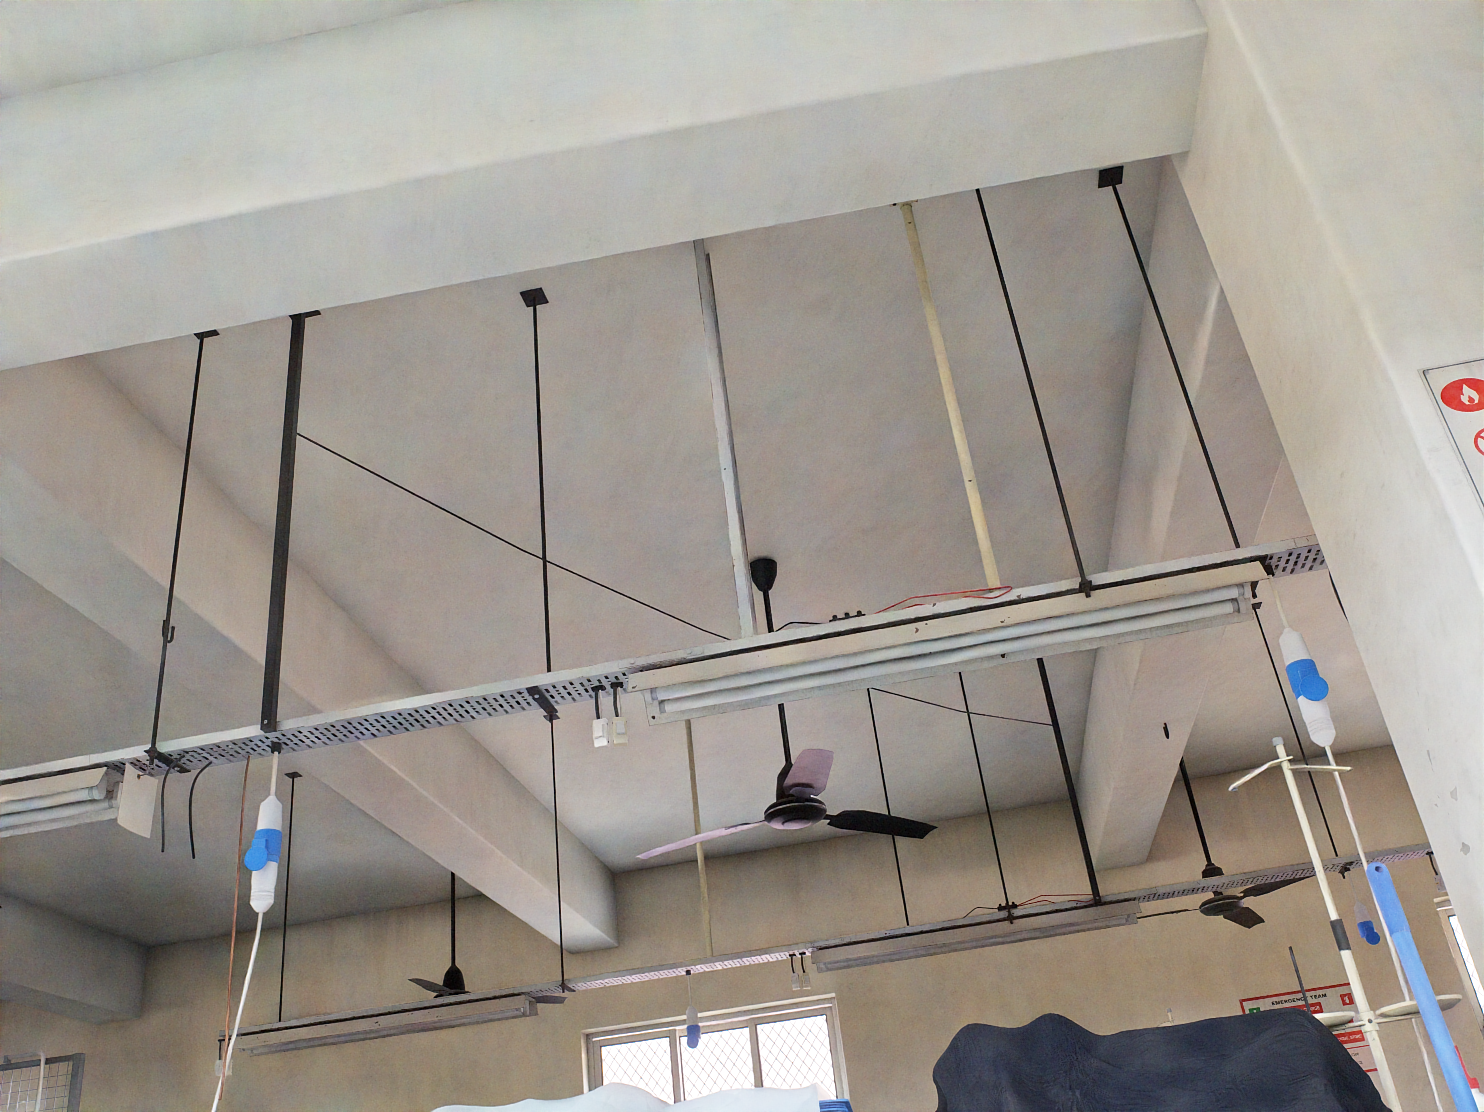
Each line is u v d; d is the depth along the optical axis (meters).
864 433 4.116
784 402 3.924
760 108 2.349
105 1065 7.960
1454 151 1.966
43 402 3.182
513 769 6.282
